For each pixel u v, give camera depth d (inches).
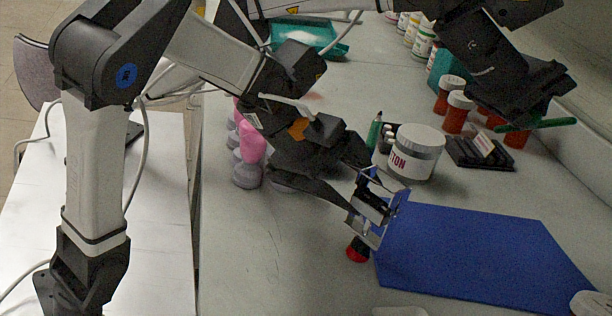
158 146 43.62
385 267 30.28
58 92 77.09
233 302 28.44
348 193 36.11
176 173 40.59
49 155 42.42
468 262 30.48
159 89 37.39
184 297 30.84
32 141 43.97
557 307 27.86
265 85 26.84
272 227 33.28
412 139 36.00
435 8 25.80
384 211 29.07
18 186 39.12
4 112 115.01
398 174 37.90
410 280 29.44
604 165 35.54
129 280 31.83
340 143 29.37
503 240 31.96
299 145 29.84
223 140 41.36
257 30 32.76
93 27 21.83
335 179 37.39
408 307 27.12
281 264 30.72
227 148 40.45
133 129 45.01
